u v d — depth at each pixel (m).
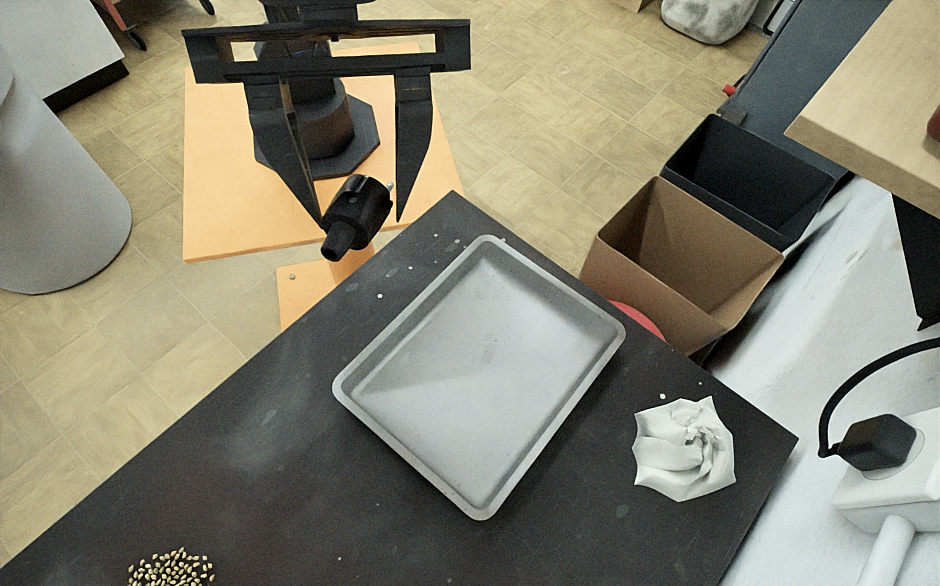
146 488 0.486
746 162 1.328
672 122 1.944
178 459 0.500
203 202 0.740
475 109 1.943
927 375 0.445
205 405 0.525
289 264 1.596
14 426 1.340
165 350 1.450
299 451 0.507
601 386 0.548
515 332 0.570
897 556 0.316
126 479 0.490
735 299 1.208
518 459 0.498
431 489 0.494
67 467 1.296
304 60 0.258
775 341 0.916
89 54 1.772
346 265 1.078
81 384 1.397
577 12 2.247
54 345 1.447
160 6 2.172
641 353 0.567
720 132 1.320
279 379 0.540
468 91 1.988
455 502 0.451
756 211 1.404
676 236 1.274
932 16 0.409
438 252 0.621
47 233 1.345
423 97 0.275
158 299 1.525
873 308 0.648
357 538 0.472
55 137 1.297
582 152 1.857
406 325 0.546
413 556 0.466
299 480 0.494
